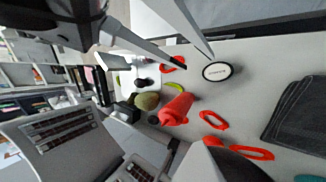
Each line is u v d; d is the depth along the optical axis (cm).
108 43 7.6
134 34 8.0
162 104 36.9
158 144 70.9
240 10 28.5
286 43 16.3
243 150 26.5
